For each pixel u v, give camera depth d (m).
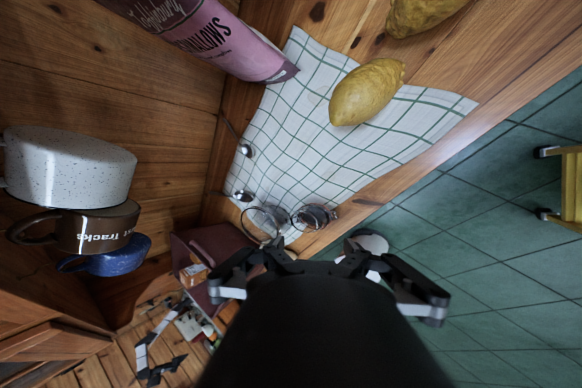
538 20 0.157
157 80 0.319
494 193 0.798
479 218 0.861
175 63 0.316
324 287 0.058
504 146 0.729
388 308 0.055
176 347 1.620
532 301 0.865
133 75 0.294
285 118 0.341
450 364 1.256
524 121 0.677
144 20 0.205
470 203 0.860
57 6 0.208
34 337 0.247
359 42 0.234
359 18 0.225
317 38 0.260
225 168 0.520
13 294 0.189
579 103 0.598
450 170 0.856
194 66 0.337
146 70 0.299
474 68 0.188
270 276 0.103
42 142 0.137
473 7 0.174
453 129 0.214
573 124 0.619
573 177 0.552
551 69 0.162
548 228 0.745
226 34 0.202
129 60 0.278
